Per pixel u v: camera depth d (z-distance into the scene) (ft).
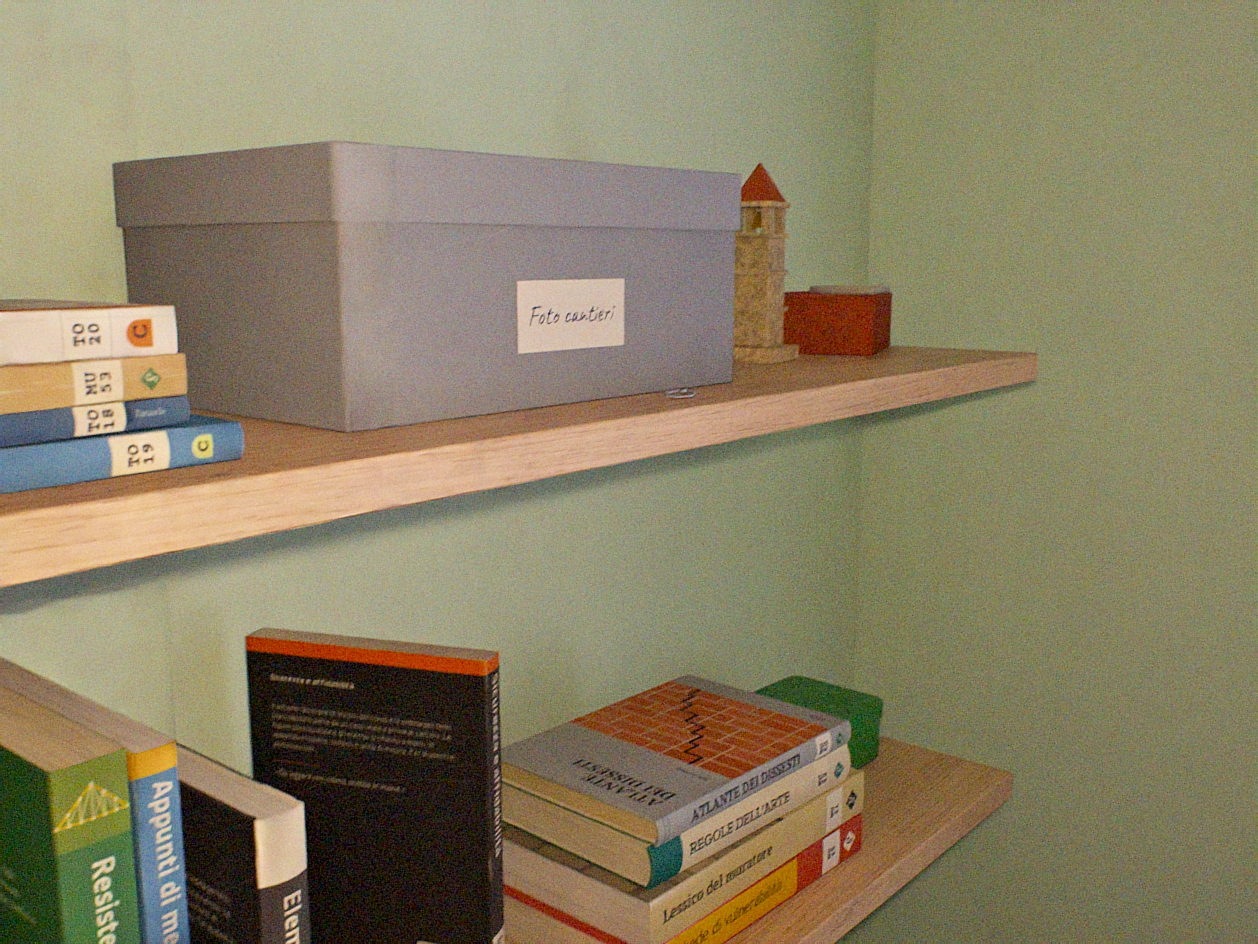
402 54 2.939
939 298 4.599
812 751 3.089
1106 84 4.113
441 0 3.012
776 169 4.212
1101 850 4.477
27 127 2.291
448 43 3.044
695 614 4.136
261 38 2.645
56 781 1.538
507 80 3.209
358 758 2.628
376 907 2.679
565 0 3.340
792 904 3.059
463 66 3.089
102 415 1.589
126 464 1.596
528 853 2.871
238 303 2.143
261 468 1.664
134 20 2.425
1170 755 4.271
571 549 3.612
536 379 2.295
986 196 4.431
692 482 4.039
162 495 1.509
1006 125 4.350
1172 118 3.995
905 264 4.670
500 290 2.200
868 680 5.018
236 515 1.592
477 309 2.164
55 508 1.411
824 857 3.188
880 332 3.601
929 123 4.533
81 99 2.363
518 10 3.212
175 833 1.668
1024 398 4.440
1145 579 4.247
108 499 1.460
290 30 2.698
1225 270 3.954
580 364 2.381
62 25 2.319
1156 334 4.117
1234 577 4.059
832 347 3.512
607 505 3.717
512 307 2.227
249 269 2.107
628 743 3.071
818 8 4.302
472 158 2.102
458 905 2.616
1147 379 4.155
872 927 5.164
